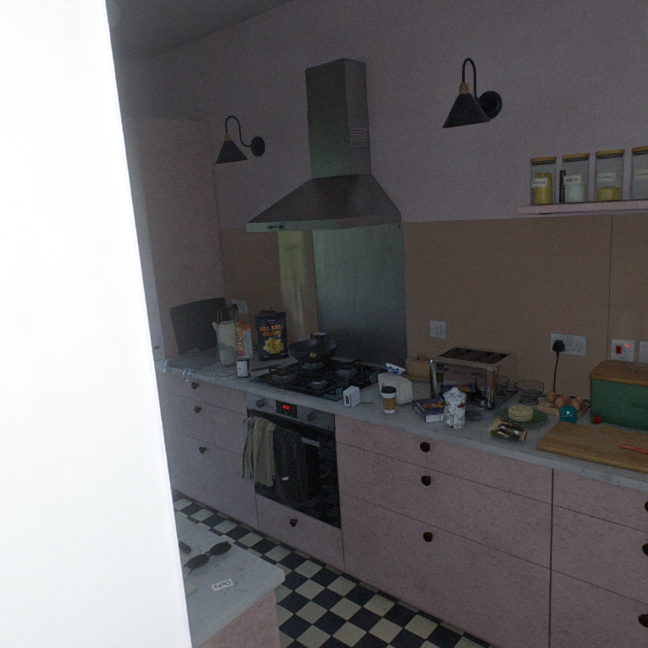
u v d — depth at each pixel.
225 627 1.276
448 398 2.136
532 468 1.929
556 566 1.943
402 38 2.599
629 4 1.997
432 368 2.430
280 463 2.741
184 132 3.475
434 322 2.774
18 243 0.187
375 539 2.496
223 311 3.804
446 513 2.209
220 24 3.267
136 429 0.227
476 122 2.166
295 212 2.665
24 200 0.188
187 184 3.524
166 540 0.243
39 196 0.191
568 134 2.214
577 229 2.257
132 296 0.220
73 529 0.210
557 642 1.999
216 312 3.761
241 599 1.293
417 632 2.343
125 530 0.227
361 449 2.443
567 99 2.191
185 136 3.483
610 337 2.256
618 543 1.785
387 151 2.773
